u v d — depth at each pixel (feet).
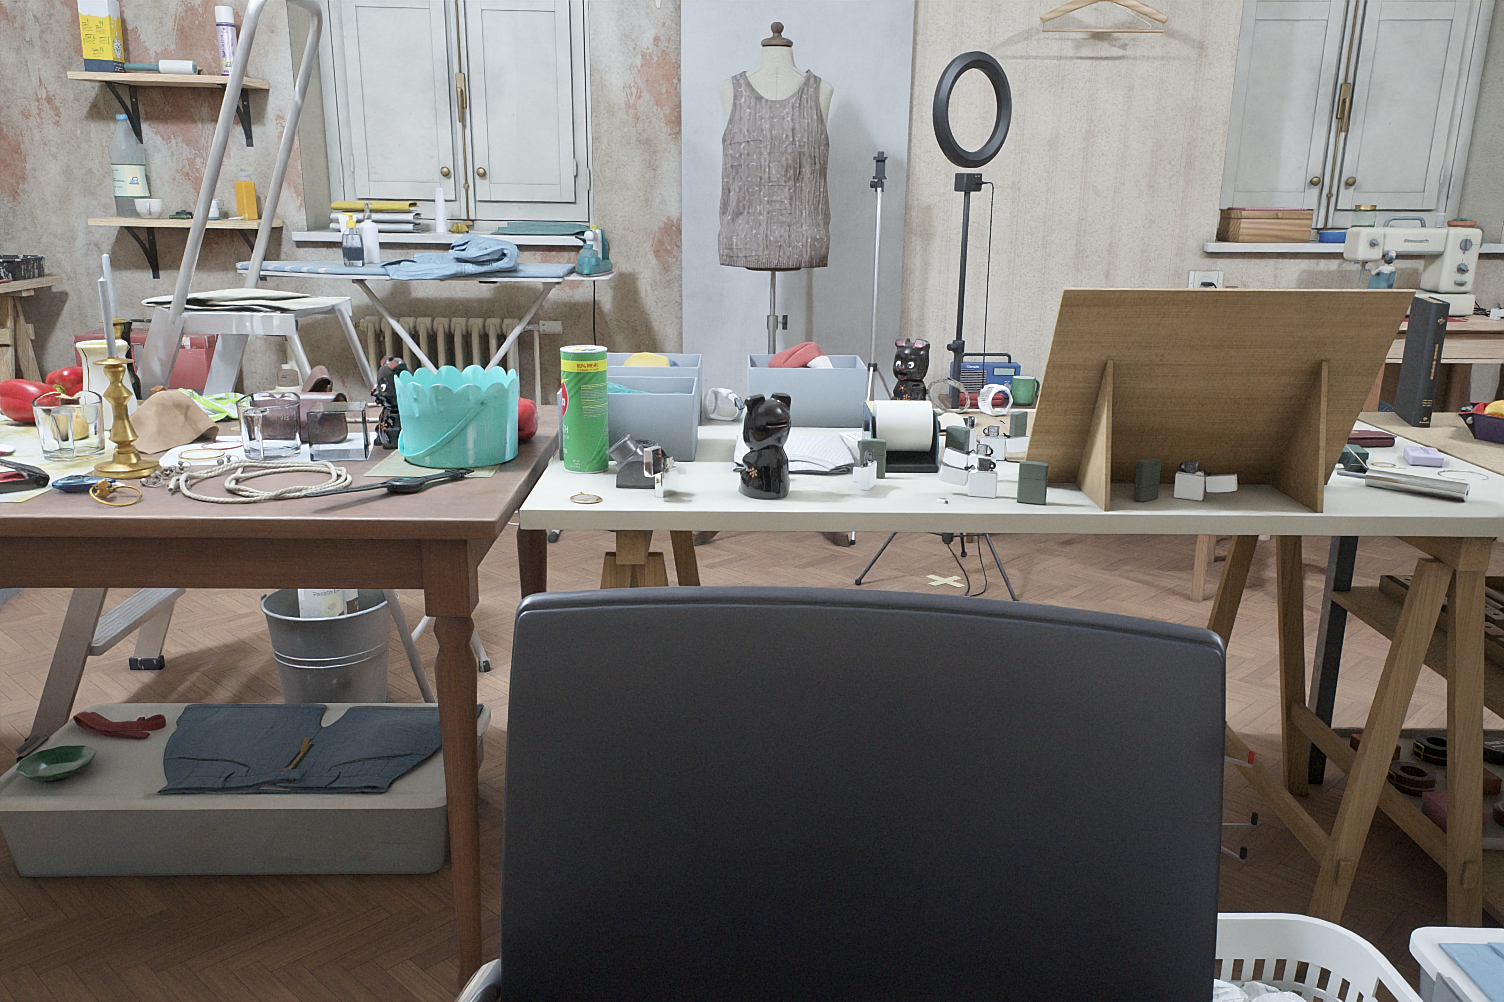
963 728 2.855
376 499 5.336
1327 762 8.465
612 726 2.876
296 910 6.615
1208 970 2.647
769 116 12.153
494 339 14.047
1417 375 7.209
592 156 13.988
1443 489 5.554
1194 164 14.103
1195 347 5.249
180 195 14.001
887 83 13.731
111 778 6.956
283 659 8.682
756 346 14.467
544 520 5.229
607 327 14.469
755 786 2.926
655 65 13.718
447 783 5.597
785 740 2.913
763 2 13.479
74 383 7.122
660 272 14.312
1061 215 14.224
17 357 14.450
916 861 2.911
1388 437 6.639
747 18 13.518
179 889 6.804
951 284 14.408
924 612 2.880
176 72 13.093
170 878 6.908
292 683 8.720
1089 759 2.767
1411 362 7.353
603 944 2.922
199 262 14.198
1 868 7.006
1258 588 12.058
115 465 5.656
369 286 14.299
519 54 14.495
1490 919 6.709
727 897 2.959
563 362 5.745
